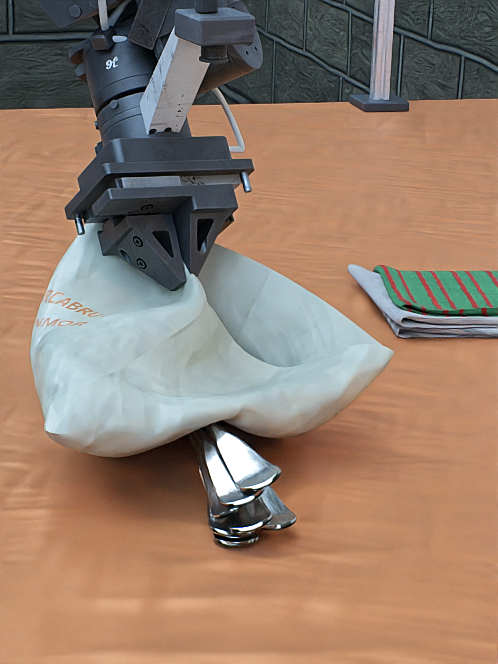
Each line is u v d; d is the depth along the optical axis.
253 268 1.111
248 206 1.644
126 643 0.820
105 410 0.939
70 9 1.065
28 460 1.031
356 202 1.673
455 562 0.915
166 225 1.062
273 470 0.924
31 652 0.809
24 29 5.084
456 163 1.855
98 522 0.950
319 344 1.092
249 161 1.078
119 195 1.024
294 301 1.103
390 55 2.121
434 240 1.546
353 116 2.089
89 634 0.827
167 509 0.969
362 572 0.901
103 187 1.046
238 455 0.944
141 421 0.944
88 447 0.935
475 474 1.032
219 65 1.058
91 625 0.836
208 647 0.819
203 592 0.873
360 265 1.460
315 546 0.929
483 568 0.910
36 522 0.947
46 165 1.784
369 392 1.162
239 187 1.717
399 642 0.829
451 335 1.280
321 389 1.025
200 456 0.971
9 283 1.378
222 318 1.112
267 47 3.983
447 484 1.016
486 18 2.807
